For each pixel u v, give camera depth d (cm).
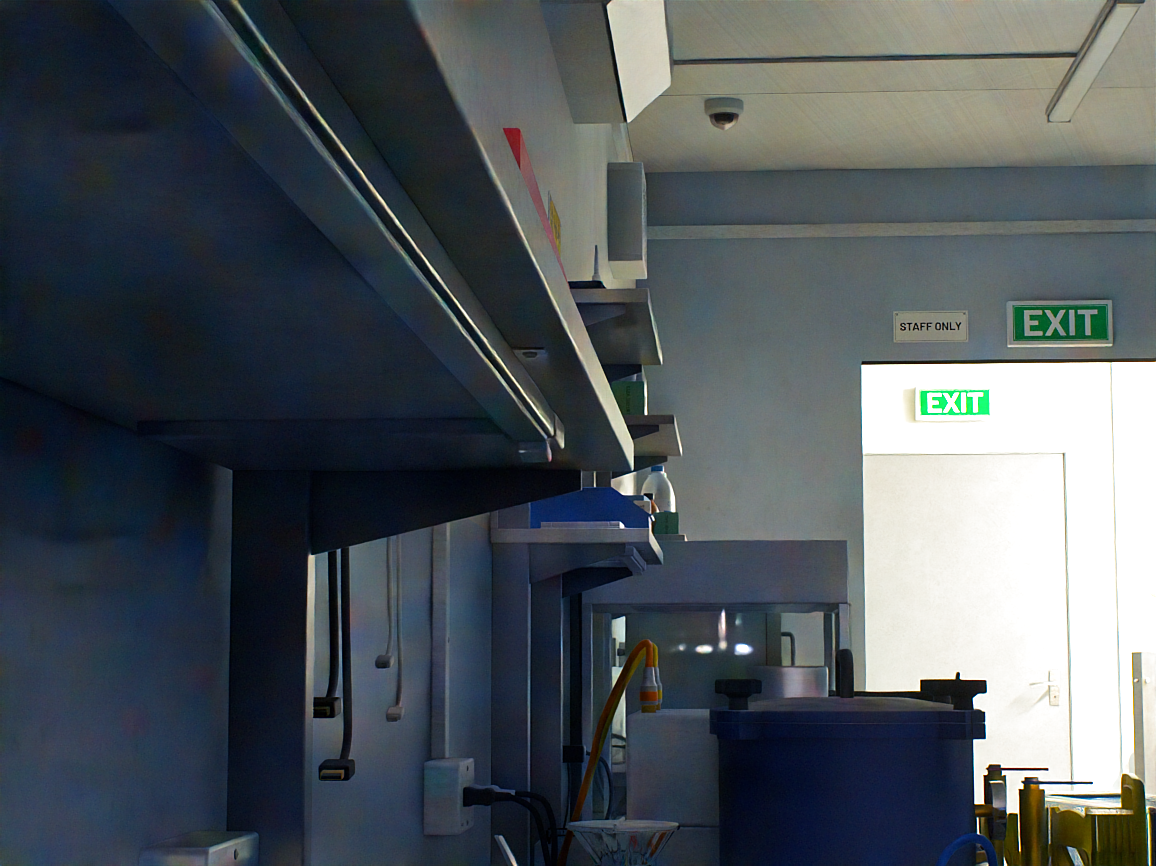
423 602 216.5
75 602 100.9
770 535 725.3
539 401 92.1
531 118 342.4
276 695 127.8
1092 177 731.2
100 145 49.6
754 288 734.8
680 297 736.1
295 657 128.0
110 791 106.4
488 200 55.4
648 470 730.4
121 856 108.2
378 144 49.6
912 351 728.9
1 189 54.2
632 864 152.7
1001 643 953.0
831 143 701.3
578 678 404.9
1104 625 950.7
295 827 126.9
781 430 728.9
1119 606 949.6
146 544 113.3
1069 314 722.7
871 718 186.0
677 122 674.5
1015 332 723.3
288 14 39.7
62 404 99.2
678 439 438.7
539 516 301.2
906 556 959.9
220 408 99.2
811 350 731.2
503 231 59.3
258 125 42.3
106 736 105.8
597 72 400.3
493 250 62.0
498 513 272.3
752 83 629.8
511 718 269.4
